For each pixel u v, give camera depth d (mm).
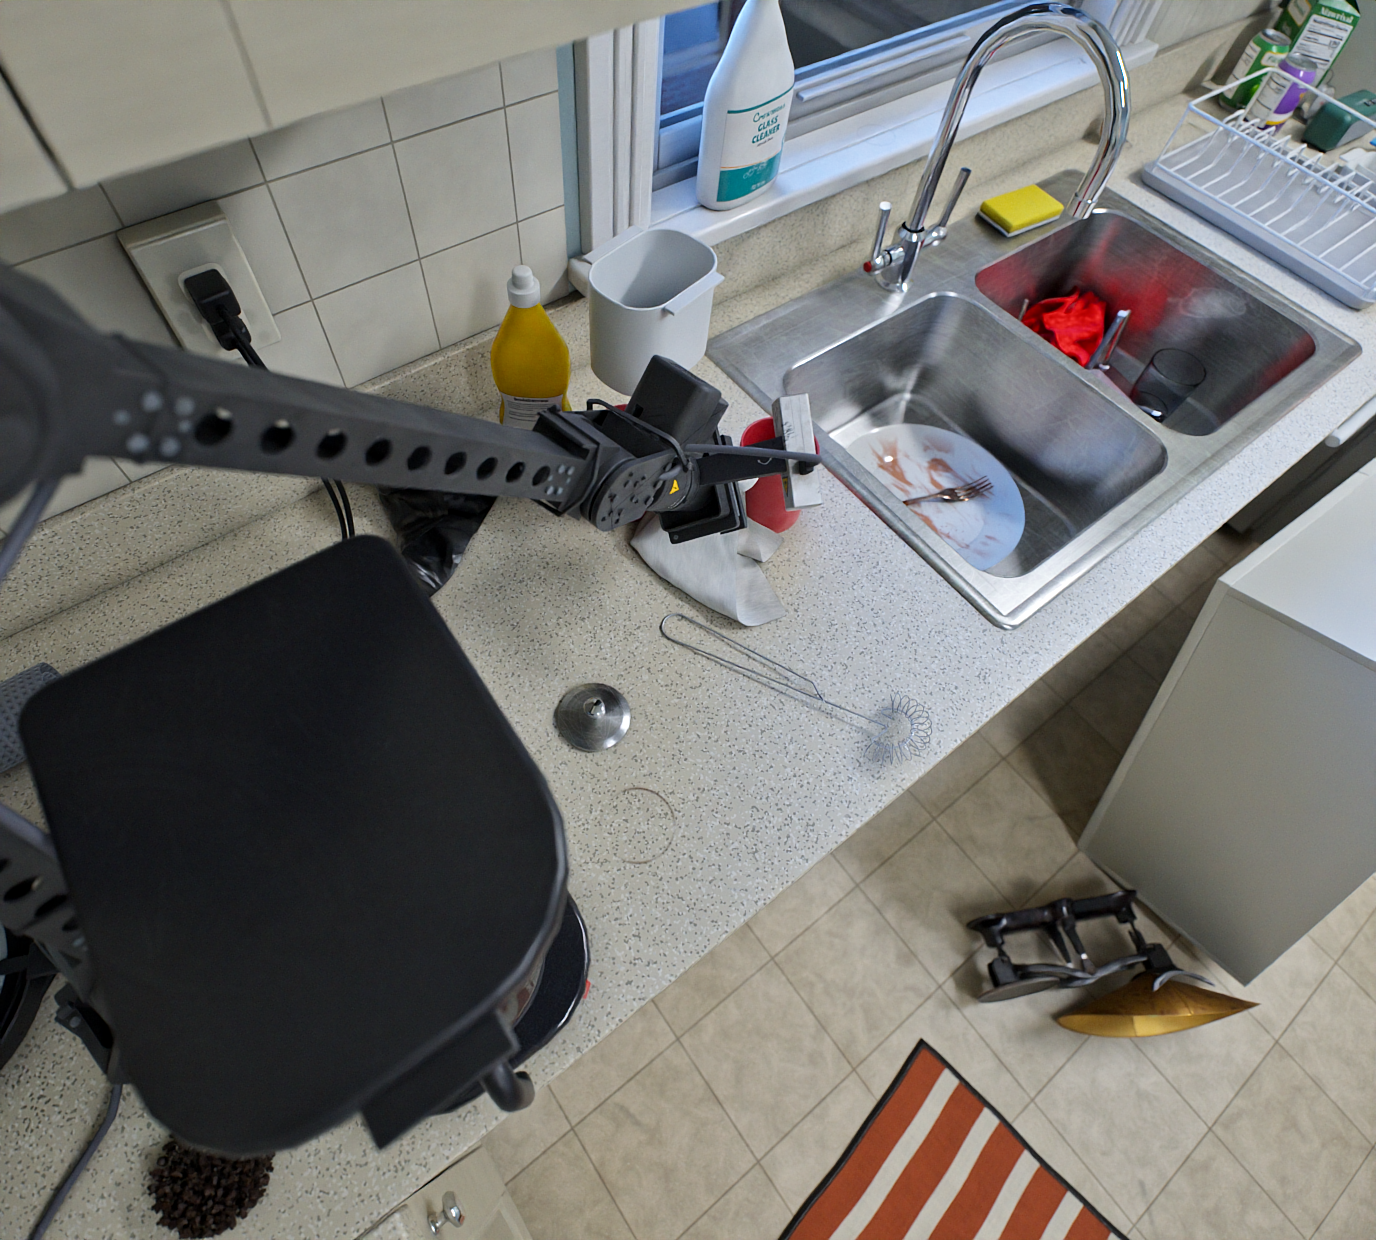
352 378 773
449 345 818
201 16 246
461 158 674
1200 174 1242
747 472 628
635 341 680
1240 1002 1283
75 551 711
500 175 709
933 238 1026
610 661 747
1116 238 1201
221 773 337
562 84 689
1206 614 1095
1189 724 1206
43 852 332
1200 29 1289
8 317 209
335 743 346
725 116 797
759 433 803
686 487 634
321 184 619
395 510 812
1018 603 797
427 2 283
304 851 322
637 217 832
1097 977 1351
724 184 860
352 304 714
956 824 1599
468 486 421
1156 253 1166
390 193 659
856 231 1093
